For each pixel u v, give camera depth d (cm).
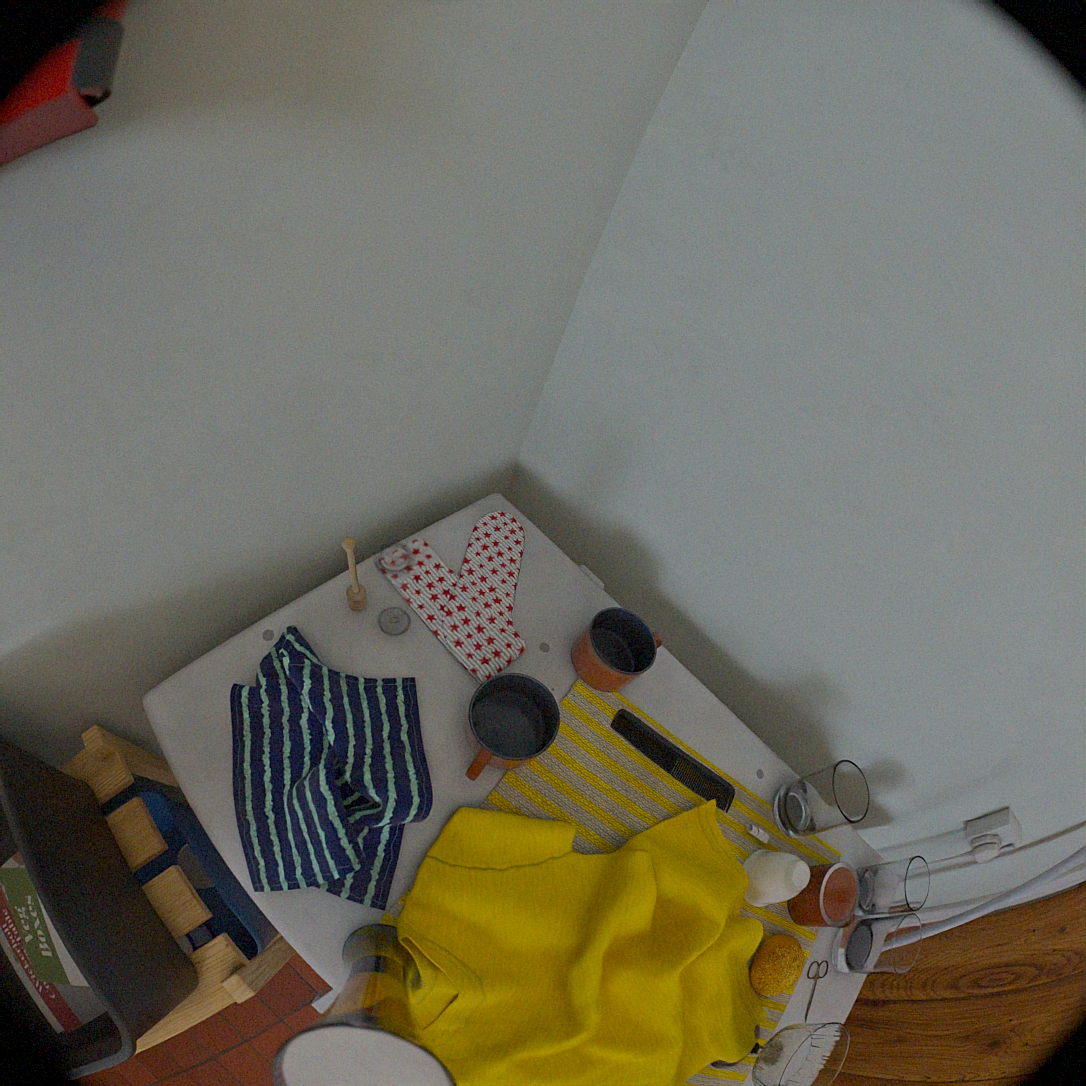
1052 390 16.3
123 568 23.6
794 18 11.1
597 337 47.6
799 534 42.3
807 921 28.8
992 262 15.6
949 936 34.8
